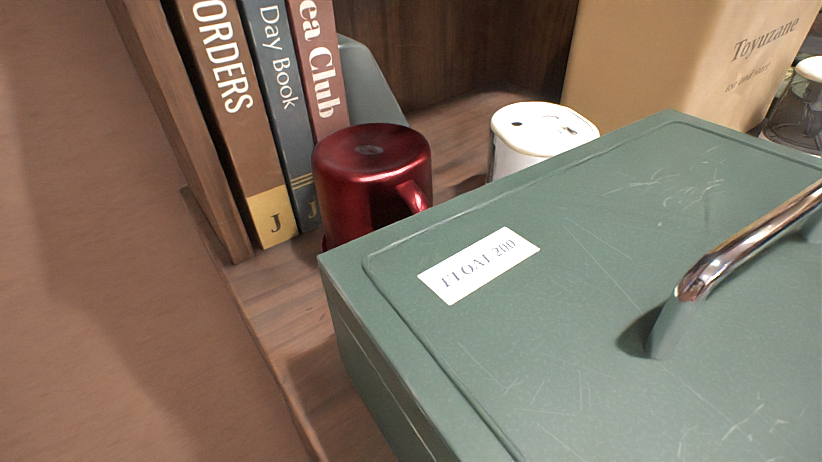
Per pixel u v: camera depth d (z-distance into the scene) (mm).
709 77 302
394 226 199
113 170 371
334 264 181
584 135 292
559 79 495
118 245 405
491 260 178
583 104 366
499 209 205
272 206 309
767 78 381
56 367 430
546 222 196
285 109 279
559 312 155
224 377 568
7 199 340
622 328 149
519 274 171
